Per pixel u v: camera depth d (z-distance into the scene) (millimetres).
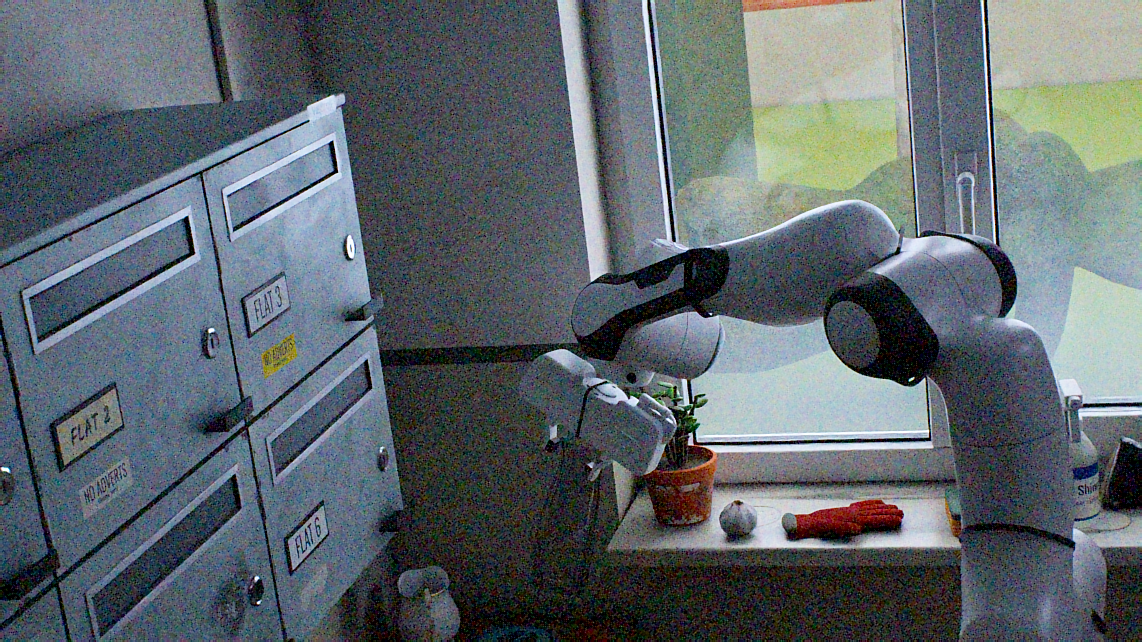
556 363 2178
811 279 1781
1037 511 1665
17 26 1698
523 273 2378
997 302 1736
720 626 2463
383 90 2349
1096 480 2233
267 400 1617
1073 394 2183
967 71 2250
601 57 2392
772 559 2302
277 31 2261
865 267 1753
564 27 2278
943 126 2278
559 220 2342
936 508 2359
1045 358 1663
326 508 1735
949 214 2311
